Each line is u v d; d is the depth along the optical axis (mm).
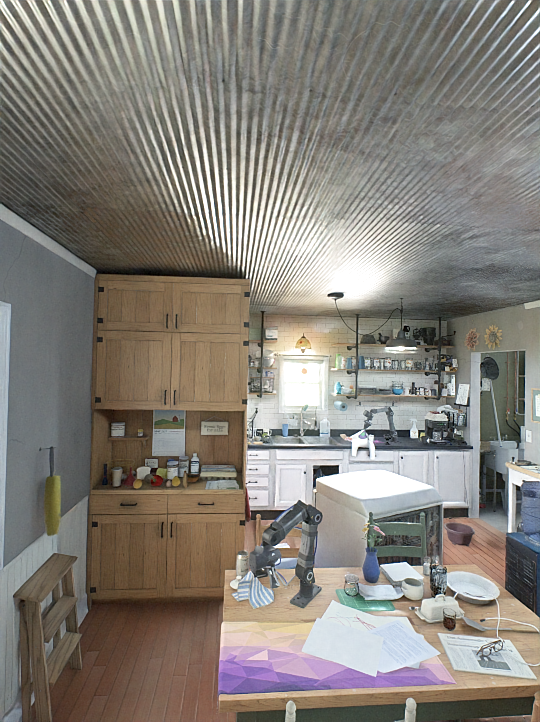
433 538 2759
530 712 1373
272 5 748
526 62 875
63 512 2441
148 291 2914
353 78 936
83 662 2343
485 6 739
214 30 803
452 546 3996
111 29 806
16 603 1922
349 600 1779
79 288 2617
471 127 1108
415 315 5002
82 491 2744
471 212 1709
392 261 2503
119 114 1083
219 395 2944
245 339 2959
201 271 2891
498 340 4270
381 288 3356
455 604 1672
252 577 1793
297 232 2009
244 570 1939
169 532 2891
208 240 2172
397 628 1591
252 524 4457
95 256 2531
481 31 796
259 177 1437
